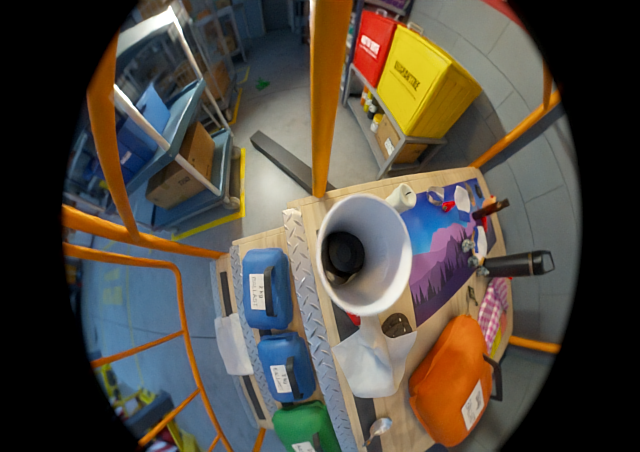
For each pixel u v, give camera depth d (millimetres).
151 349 433
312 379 319
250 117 1058
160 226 524
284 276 387
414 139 565
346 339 245
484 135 362
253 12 1452
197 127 500
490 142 340
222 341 456
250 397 404
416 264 295
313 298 265
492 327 219
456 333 196
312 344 239
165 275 645
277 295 354
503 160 293
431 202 341
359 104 1035
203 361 534
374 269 204
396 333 221
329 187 801
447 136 608
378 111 1033
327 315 259
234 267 422
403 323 230
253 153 945
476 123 385
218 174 639
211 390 475
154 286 600
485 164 403
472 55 230
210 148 638
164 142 229
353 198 136
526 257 129
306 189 862
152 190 385
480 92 266
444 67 235
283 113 1078
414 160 863
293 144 981
